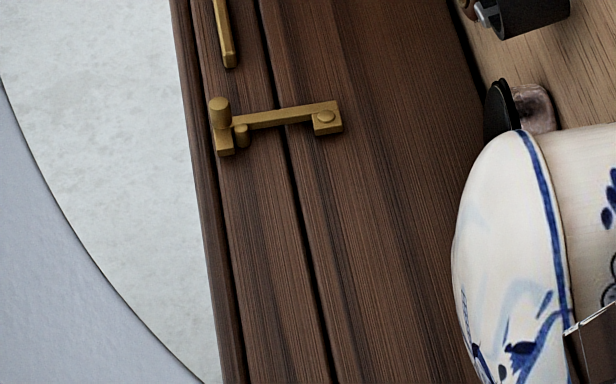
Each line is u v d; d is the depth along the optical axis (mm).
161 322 810
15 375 74
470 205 331
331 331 469
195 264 837
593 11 378
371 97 542
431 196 506
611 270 311
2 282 74
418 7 575
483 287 325
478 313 331
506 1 383
